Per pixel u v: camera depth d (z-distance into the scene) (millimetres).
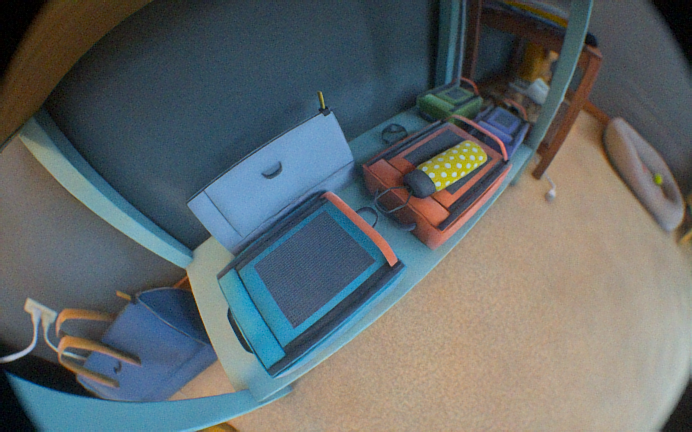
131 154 254
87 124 160
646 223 396
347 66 426
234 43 259
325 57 381
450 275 507
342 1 299
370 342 455
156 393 334
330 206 365
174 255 382
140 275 395
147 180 304
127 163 256
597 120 780
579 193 554
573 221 508
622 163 501
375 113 586
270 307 289
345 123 546
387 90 550
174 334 334
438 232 318
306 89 412
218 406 192
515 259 494
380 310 334
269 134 433
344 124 547
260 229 383
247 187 339
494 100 649
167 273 458
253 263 329
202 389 411
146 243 316
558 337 359
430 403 360
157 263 419
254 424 364
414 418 347
